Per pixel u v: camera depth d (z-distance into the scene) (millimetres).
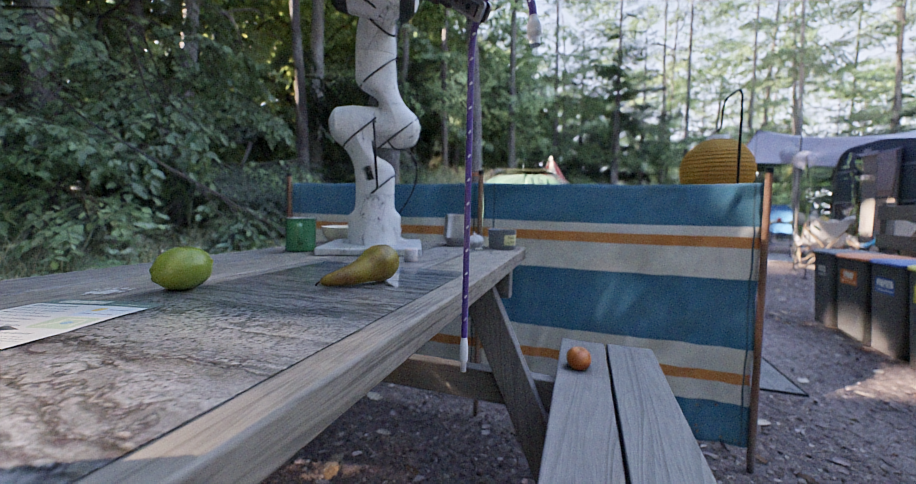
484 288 711
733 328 1251
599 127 15461
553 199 1411
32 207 2716
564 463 608
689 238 1280
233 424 214
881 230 2922
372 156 1011
